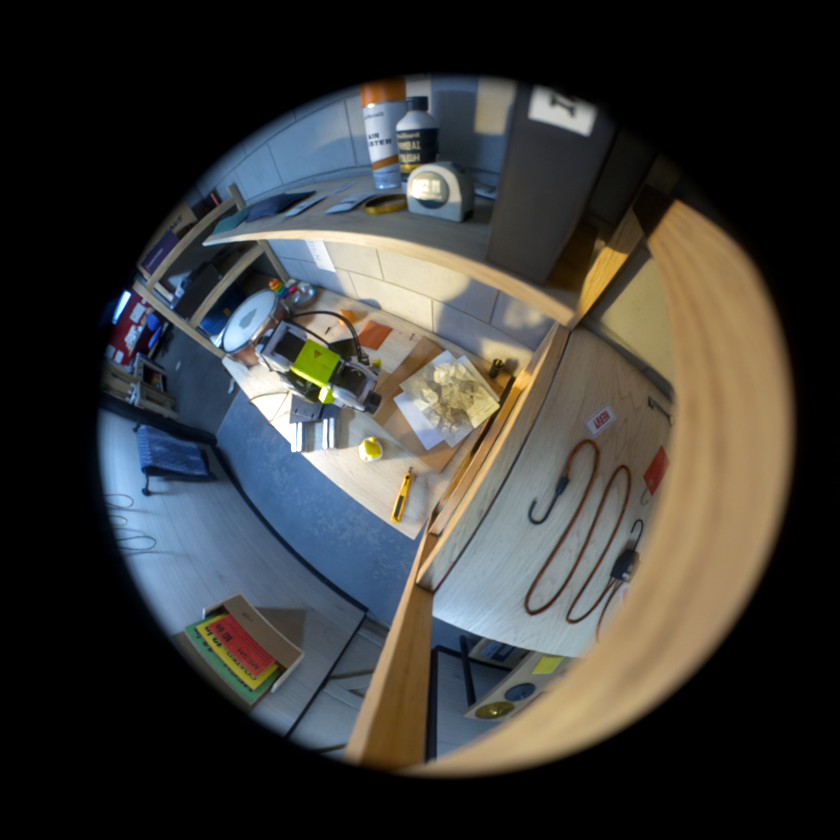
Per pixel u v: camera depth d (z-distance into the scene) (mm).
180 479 725
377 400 495
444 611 254
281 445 1478
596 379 358
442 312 644
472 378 727
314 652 560
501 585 267
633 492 303
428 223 165
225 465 1378
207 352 1741
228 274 537
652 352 314
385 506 620
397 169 177
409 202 158
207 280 458
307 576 1109
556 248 104
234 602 433
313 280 824
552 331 425
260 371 730
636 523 276
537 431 329
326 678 441
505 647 896
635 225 136
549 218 87
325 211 190
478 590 265
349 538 1330
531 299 150
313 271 745
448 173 113
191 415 1505
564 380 354
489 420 1083
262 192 295
